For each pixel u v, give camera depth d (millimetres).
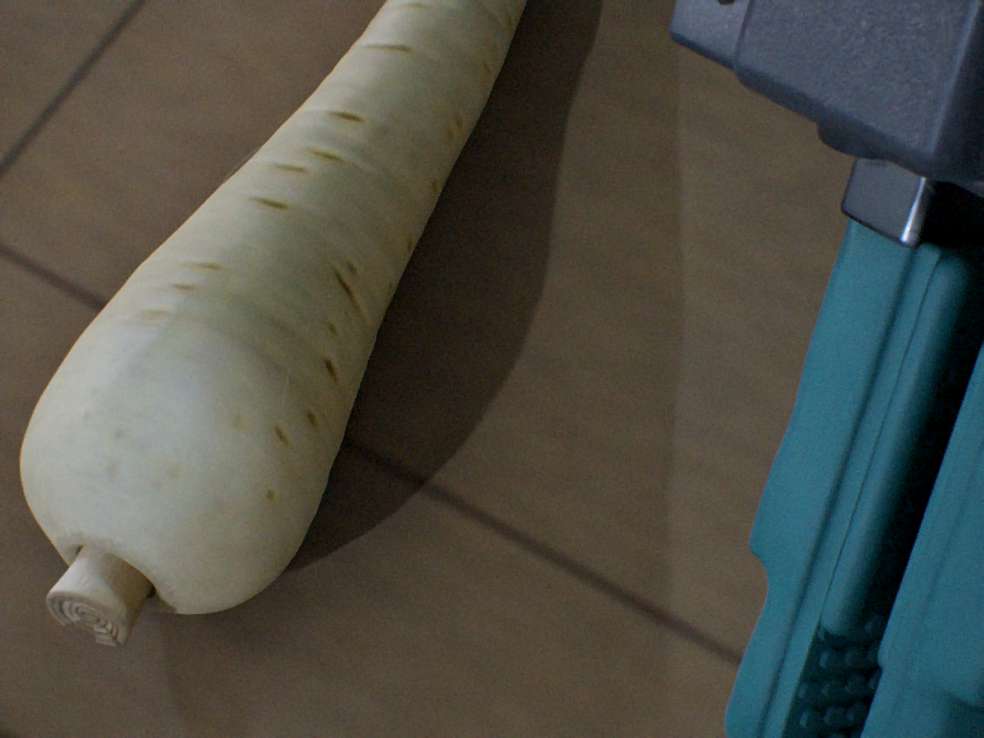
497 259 542
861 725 314
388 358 534
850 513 294
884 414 289
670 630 498
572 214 546
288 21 579
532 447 520
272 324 483
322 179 505
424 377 531
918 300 285
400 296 541
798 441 299
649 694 492
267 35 577
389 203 512
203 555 471
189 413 468
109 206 561
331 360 492
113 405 468
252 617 510
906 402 287
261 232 495
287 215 499
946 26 239
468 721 494
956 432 282
